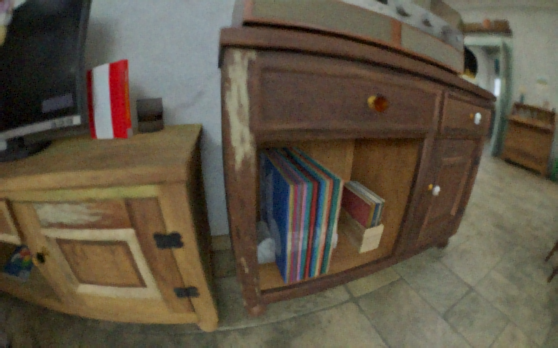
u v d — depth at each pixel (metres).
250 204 0.423
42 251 0.243
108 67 0.401
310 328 0.542
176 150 0.373
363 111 0.418
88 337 0.318
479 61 4.686
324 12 0.323
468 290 0.595
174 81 0.631
